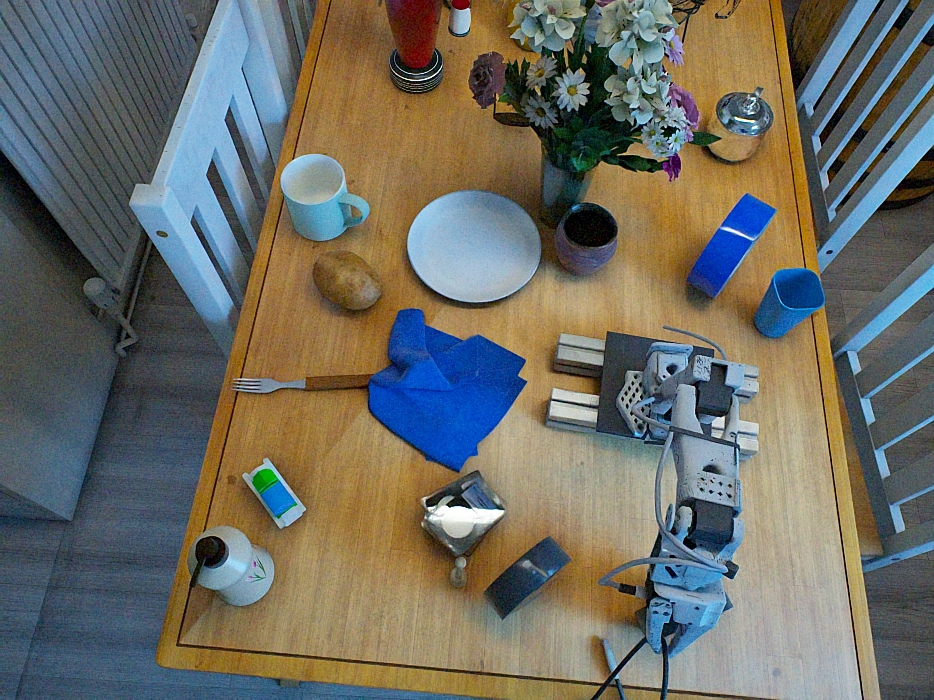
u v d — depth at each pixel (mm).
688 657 890
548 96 979
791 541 954
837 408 1043
